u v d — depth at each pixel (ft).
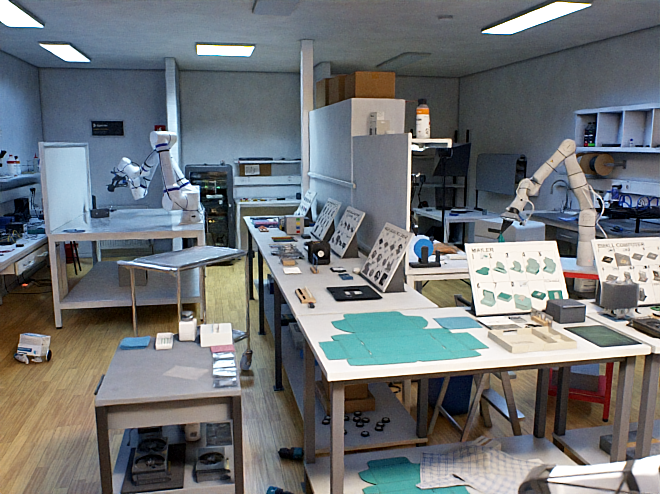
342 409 6.446
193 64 25.064
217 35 18.443
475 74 27.851
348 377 6.254
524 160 22.974
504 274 8.441
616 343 7.078
